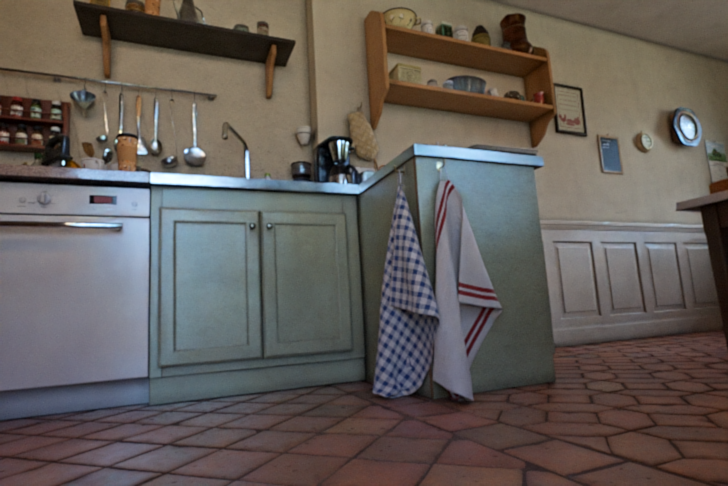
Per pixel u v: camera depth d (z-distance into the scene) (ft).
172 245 5.744
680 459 2.692
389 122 9.155
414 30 8.803
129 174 5.620
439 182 5.361
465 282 5.012
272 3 9.082
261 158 8.500
